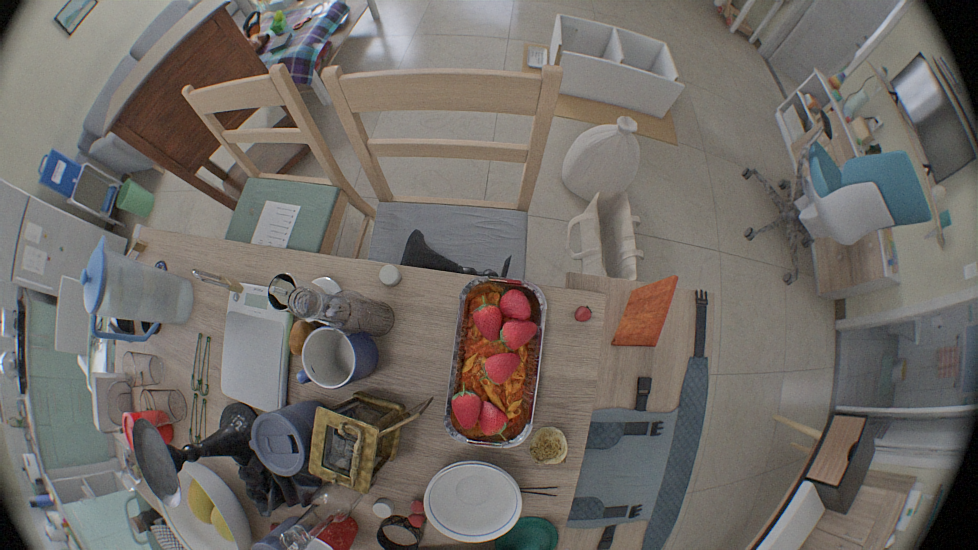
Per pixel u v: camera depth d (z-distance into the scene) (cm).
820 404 95.8
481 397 39.3
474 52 150.1
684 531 89.6
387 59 151.5
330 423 29.7
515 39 152.8
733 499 90.5
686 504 93.8
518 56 148.7
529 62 146.3
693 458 61.4
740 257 119.4
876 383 87.3
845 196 57.5
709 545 84.5
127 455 33.4
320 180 85.4
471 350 41.0
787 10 99.9
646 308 60.4
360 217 128.4
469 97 47.1
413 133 137.4
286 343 42.4
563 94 140.7
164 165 71.8
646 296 63.1
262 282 46.7
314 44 103.9
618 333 69.2
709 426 102.5
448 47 151.9
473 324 41.6
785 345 107.6
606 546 56.4
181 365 43.3
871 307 74.0
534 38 152.9
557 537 35.3
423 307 45.1
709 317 70.8
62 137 60.3
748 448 97.0
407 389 42.5
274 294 35.0
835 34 74.2
